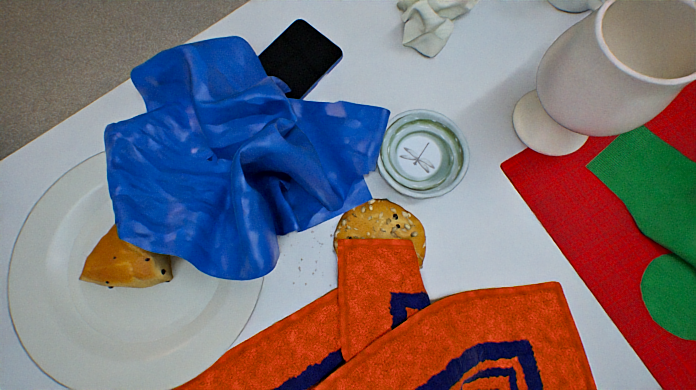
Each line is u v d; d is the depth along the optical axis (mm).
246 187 297
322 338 359
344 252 366
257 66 397
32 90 1228
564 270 379
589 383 350
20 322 347
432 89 427
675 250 369
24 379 354
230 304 353
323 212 386
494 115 420
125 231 316
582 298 373
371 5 454
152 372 338
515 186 397
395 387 326
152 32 1282
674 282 372
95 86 1232
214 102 348
